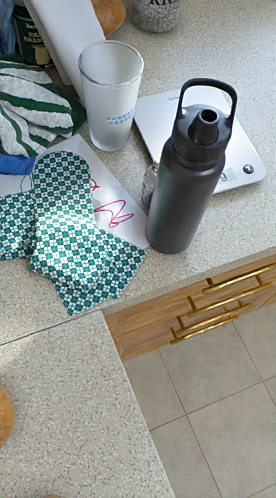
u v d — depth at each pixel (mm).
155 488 493
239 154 680
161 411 1396
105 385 537
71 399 527
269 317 1557
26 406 520
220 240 634
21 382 531
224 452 1358
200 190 464
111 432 514
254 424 1399
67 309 572
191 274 608
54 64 750
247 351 1499
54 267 577
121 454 505
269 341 1519
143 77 760
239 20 841
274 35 830
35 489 484
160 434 1367
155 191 514
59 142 688
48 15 590
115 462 501
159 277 603
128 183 664
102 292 583
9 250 590
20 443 503
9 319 563
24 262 598
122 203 648
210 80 419
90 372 542
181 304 910
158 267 609
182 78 765
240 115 739
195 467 1334
